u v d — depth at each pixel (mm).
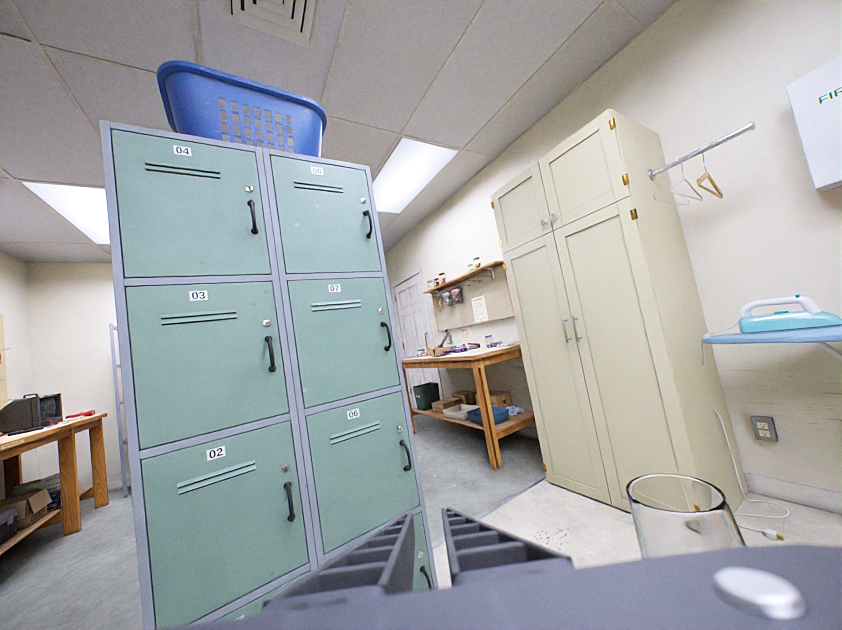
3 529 1937
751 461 1524
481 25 1533
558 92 2082
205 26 1330
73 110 1612
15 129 1664
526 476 2073
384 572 58
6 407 2266
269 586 791
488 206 2892
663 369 1333
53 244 2936
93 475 2863
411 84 1812
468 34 1568
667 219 1560
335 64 1600
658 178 1587
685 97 1593
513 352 2563
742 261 1477
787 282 1362
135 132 800
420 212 3651
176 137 844
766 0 1329
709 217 1562
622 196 1400
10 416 2264
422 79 1791
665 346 1318
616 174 1412
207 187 864
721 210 1521
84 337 3346
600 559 1280
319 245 1005
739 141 1443
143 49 1378
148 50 1386
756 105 1386
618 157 1397
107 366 3403
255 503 804
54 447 3108
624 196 1393
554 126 2235
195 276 821
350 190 1096
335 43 1498
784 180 1339
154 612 680
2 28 1220
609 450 1577
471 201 3088
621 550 1308
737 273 1496
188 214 830
